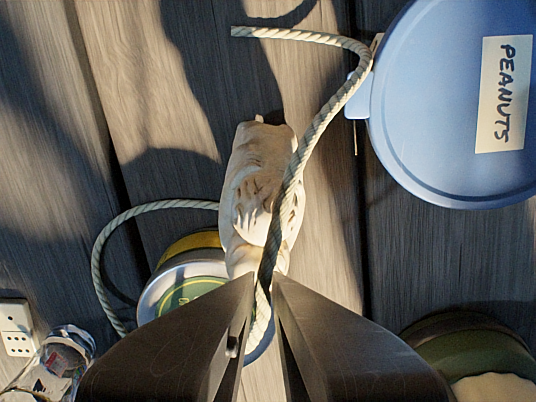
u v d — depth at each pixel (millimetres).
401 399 67
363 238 316
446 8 171
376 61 178
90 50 240
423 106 186
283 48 239
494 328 285
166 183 270
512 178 199
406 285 301
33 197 274
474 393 245
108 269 295
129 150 262
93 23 234
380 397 68
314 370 77
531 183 200
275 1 230
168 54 240
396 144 193
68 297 304
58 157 264
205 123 255
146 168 267
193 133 258
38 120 255
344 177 269
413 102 185
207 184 271
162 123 256
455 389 258
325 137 259
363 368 73
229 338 93
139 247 302
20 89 247
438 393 68
